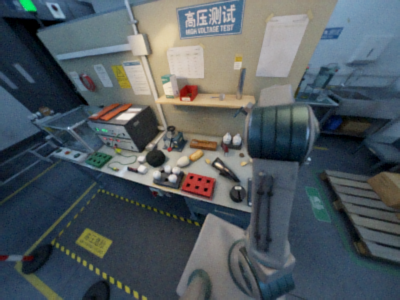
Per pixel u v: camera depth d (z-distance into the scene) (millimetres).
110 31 836
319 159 1904
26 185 1907
